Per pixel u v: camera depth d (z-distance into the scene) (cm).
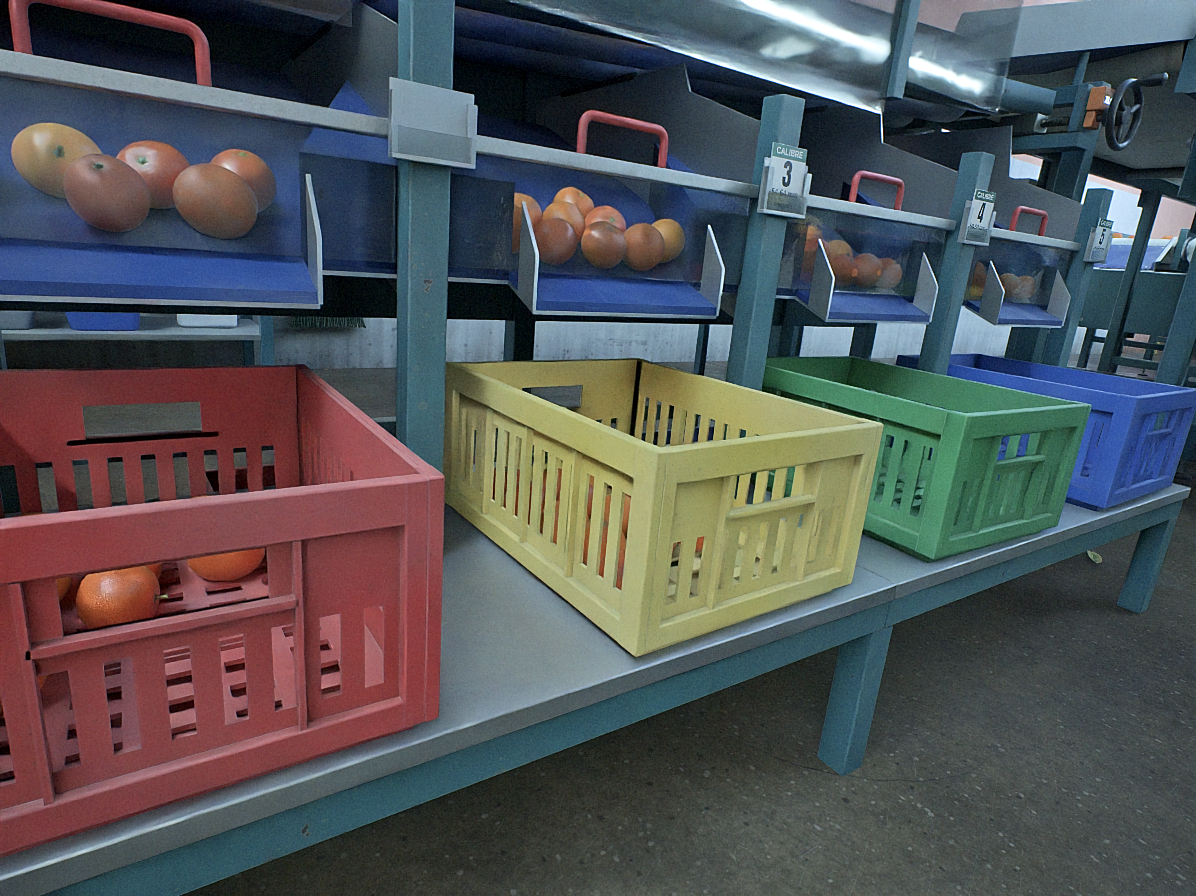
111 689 47.7
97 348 257.9
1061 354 142.9
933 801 82.0
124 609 51.1
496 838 71.7
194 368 68.1
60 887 37.0
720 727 91.8
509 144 67.8
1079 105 148.9
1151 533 132.7
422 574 44.1
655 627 57.8
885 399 86.6
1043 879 72.5
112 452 66.1
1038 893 70.7
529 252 69.4
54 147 54.4
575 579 65.3
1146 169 292.4
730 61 115.8
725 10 102.8
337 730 43.8
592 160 73.3
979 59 153.4
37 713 34.3
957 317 117.4
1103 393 107.4
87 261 51.9
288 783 42.9
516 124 125.2
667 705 62.0
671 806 77.9
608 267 81.6
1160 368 189.5
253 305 56.0
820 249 95.1
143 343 265.4
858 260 108.0
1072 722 99.5
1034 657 116.2
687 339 417.2
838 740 84.6
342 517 40.2
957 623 125.6
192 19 102.6
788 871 70.8
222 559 60.6
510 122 125.1
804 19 124.3
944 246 114.9
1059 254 143.2
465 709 51.0
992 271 120.5
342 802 45.9
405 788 48.4
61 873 36.8
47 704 45.5
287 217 67.6
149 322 246.5
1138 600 135.3
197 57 53.1
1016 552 93.8
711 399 87.6
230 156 61.9
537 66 115.5
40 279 48.4
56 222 54.7
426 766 48.9
